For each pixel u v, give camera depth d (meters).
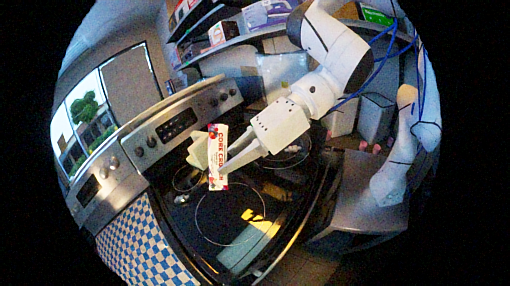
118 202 0.319
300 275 0.408
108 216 0.232
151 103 2.063
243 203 0.351
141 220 0.289
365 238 0.301
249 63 1.202
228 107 0.768
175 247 0.218
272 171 0.435
